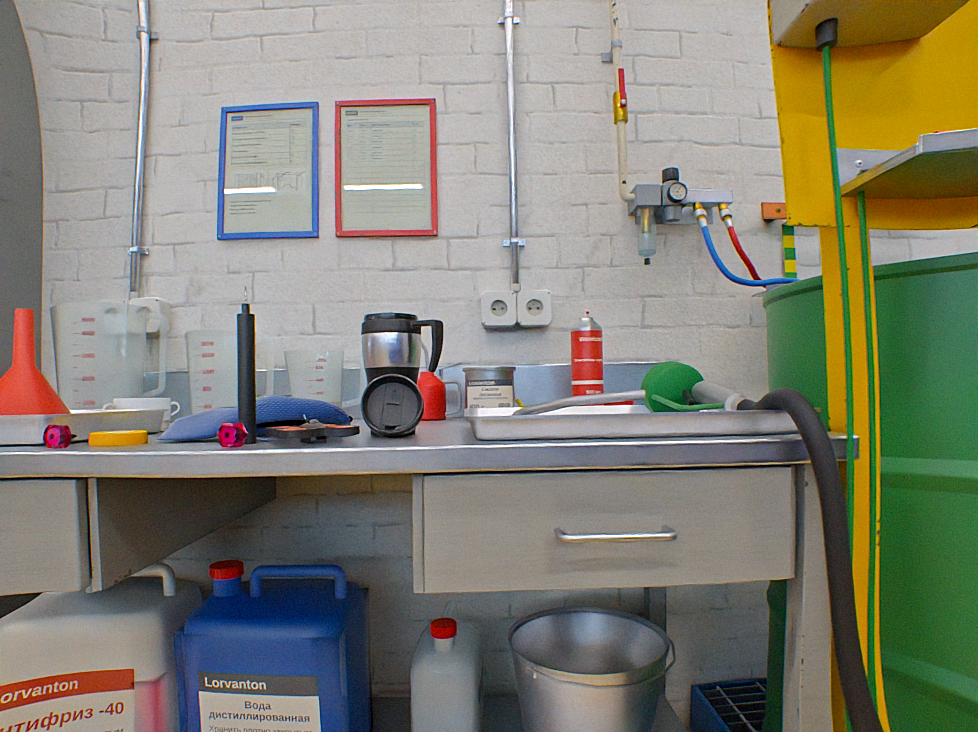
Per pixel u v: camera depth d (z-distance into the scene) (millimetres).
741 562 628
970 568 709
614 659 1087
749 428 655
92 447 652
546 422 645
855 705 568
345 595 1025
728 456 618
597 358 1161
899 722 763
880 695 650
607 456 616
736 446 618
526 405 1302
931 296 732
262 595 1029
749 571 627
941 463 723
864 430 657
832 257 679
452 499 624
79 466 606
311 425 672
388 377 736
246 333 682
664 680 1247
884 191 636
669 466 617
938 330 727
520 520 624
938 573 726
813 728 632
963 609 714
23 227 1257
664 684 1247
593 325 1163
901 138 665
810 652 634
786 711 661
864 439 656
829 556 572
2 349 1194
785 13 632
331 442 683
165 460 608
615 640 1091
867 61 666
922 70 667
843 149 659
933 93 667
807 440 585
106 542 648
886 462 770
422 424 1026
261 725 903
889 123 665
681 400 875
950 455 718
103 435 671
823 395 863
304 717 904
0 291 1193
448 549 622
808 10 597
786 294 938
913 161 550
